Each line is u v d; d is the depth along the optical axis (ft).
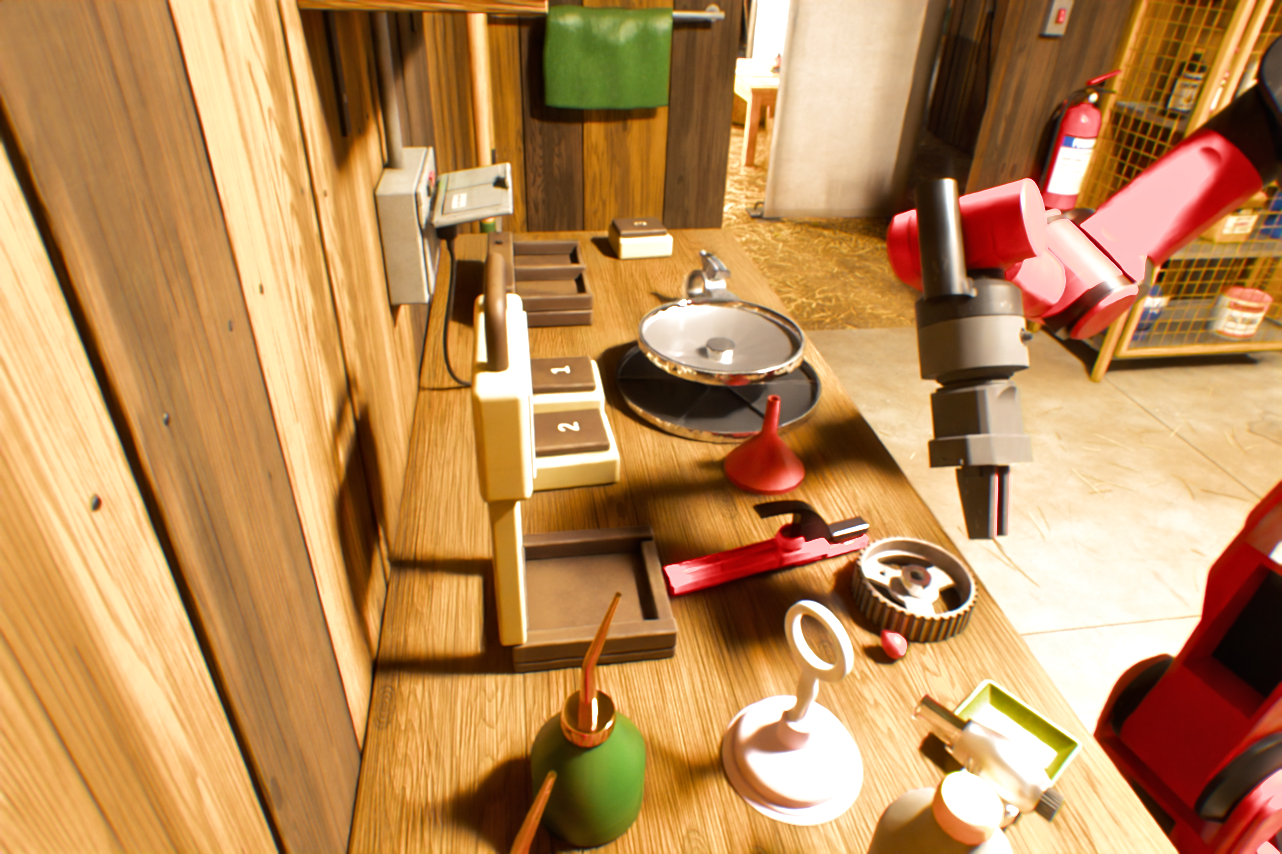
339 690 1.919
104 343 0.916
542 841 1.926
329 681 1.831
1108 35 9.196
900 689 2.349
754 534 2.916
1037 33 9.050
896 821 1.418
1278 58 2.505
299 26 1.859
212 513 1.204
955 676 2.396
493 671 2.351
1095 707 5.829
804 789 1.987
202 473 1.175
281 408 1.587
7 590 0.738
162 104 1.106
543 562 2.684
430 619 2.512
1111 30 9.171
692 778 2.083
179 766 1.065
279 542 1.522
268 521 1.464
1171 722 3.153
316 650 1.737
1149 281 2.750
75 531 0.851
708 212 9.589
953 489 8.020
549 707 2.252
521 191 9.088
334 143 2.171
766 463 3.114
